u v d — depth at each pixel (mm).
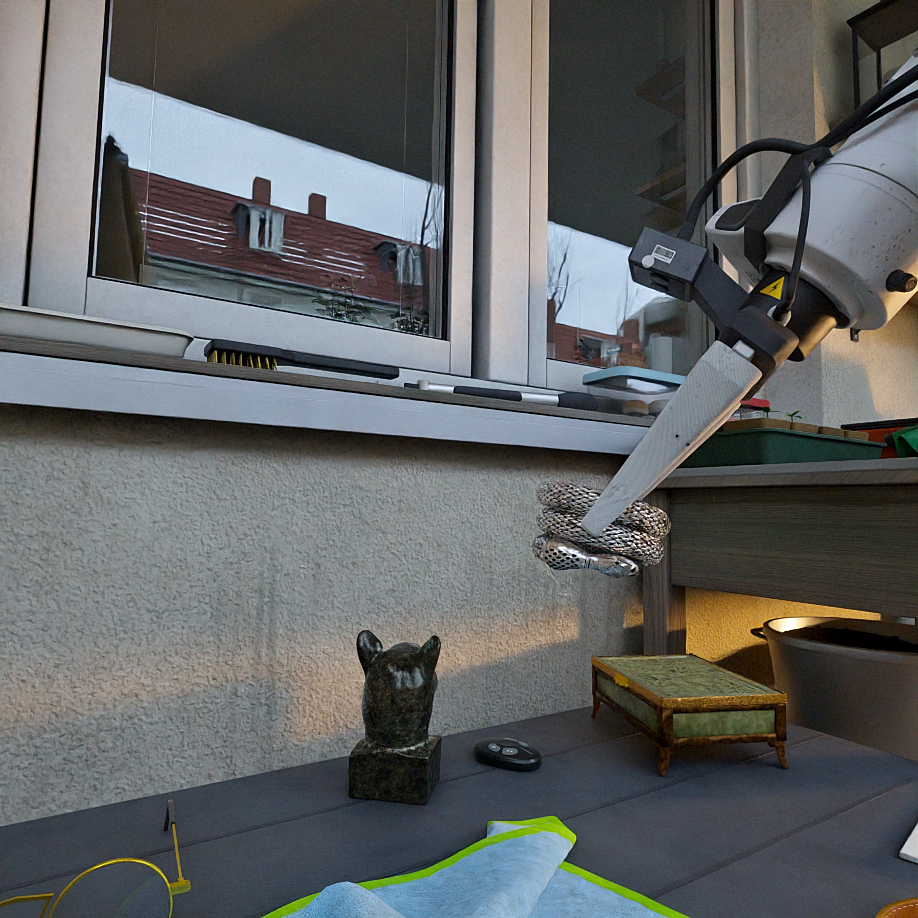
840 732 716
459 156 949
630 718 544
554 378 1024
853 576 646
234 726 609
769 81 1332
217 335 749
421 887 336
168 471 591
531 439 768
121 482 570
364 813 422
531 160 1024
